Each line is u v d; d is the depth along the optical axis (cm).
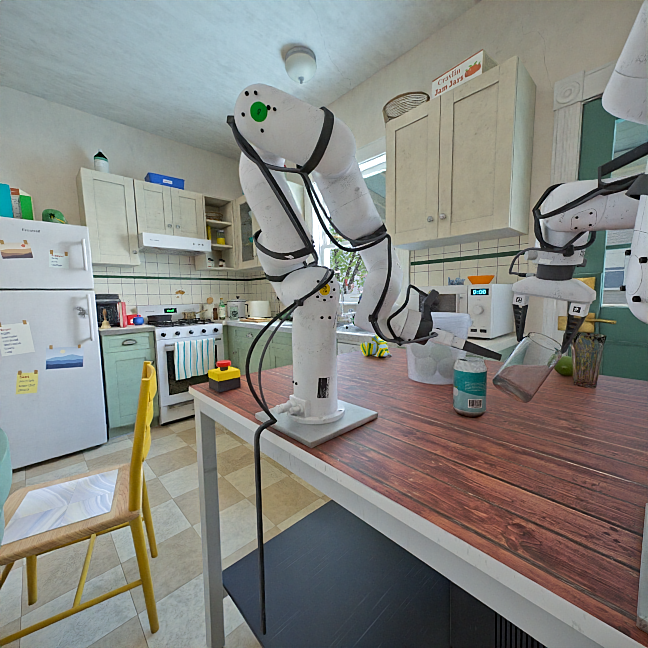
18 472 212.4
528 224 169.3
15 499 111.7
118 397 254.0
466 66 162.4
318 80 239.6
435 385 90.3
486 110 152.7
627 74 35.5
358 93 245.6
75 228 222.6
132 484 102.7
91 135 279.9
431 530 36.7
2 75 233.1
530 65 164.7
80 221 276.3
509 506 39.2
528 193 165.9
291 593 96.5
